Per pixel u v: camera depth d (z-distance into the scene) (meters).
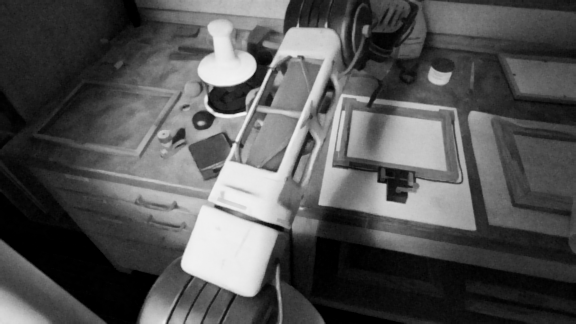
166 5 1.463
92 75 1.226
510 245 0.769
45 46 1.128
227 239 0.361
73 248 1.717
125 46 1.339
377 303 1.302
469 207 0.820
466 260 0.856
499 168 0.903
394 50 1.222
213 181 0.898
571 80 1.127
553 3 1.124
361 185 0.871
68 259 1.678
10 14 0.997
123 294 1.560
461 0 1.180
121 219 1.152
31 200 1.686
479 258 0.837
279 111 0.425
